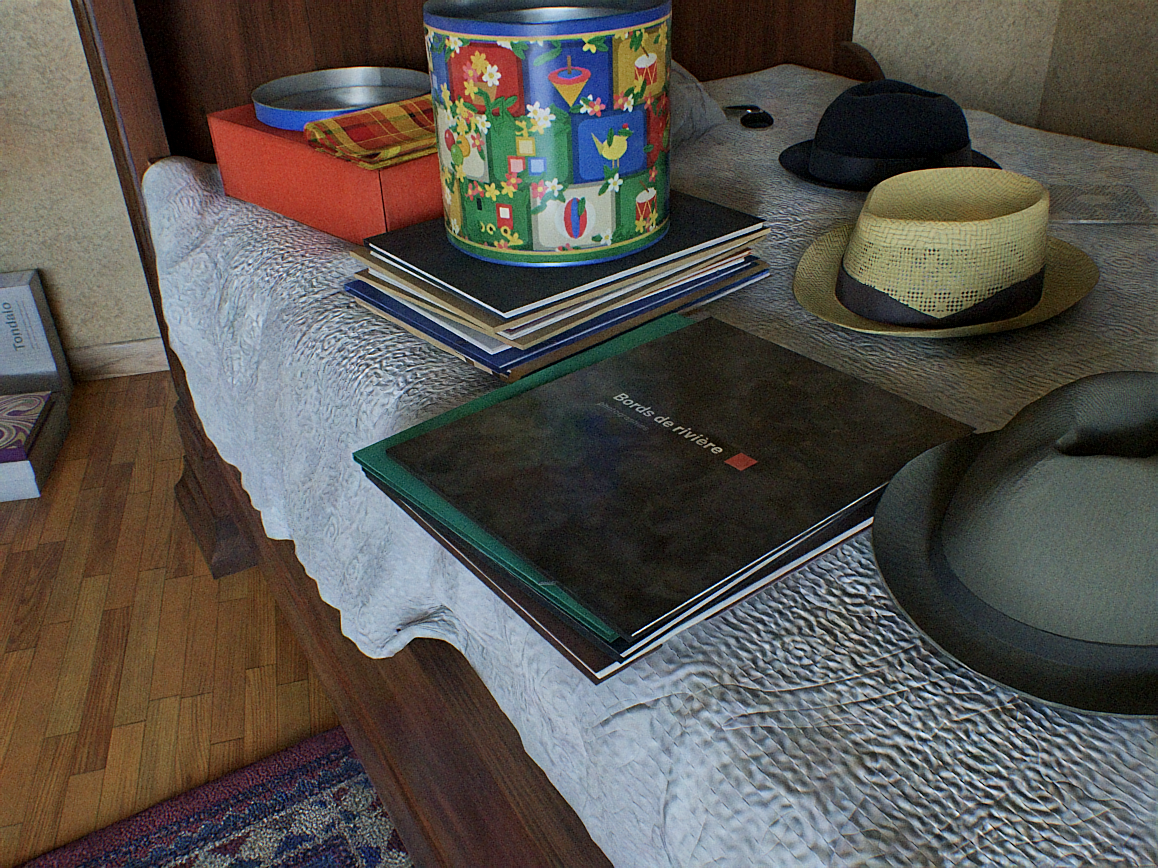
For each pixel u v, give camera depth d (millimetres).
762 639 594
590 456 713
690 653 584
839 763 513
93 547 1665
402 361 901
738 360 827
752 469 692
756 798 505
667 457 709
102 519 1731
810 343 911
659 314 939
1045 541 551
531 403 779
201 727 1329
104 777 1267
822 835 480
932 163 1232
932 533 652
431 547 807
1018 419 608
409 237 990
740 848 501
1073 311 947
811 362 819
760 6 1823
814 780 504
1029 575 556
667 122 923
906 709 544
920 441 714
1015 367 859
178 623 1501
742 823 503
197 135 1452
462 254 948
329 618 1101
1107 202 1177
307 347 991
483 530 653
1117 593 541
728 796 513
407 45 1544
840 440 719
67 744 1314
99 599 1554
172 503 1764
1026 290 928
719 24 1797
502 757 719
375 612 847
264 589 1560
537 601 614
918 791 500
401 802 991
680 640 593
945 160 1238
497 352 868
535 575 613
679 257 941
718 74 1840
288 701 1362
